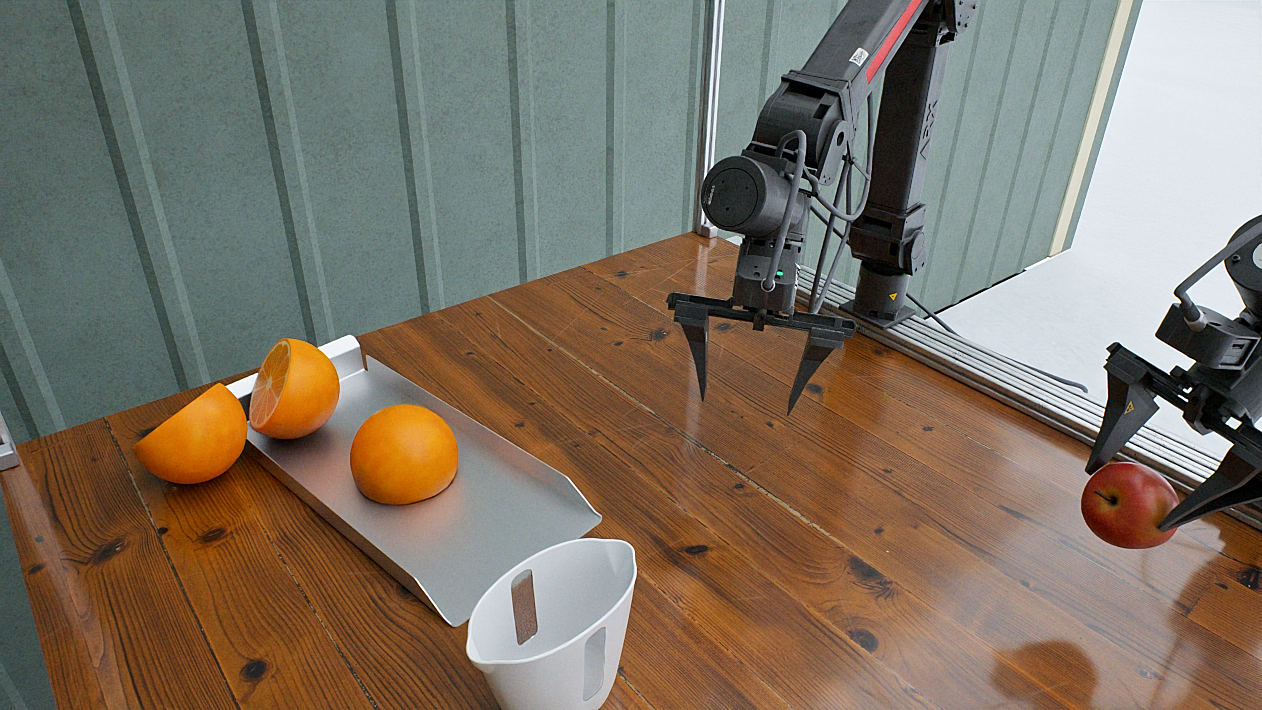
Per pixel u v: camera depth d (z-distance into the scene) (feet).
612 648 1.841
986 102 8.796
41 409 4.230
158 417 2.867
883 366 3.256
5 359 4.036
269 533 2.397
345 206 4.857
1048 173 10.357
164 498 2.512
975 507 2.558
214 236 4.458
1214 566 2.351
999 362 3.169
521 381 3.112
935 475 2.688
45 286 4.038
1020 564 2.351
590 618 2.041
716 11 3.774
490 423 2.882
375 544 2.261
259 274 4.702
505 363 3.217
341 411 2.916
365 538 2.283
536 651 2.025
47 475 2.587
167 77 4.001
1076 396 2.978
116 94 3.869
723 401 3.027
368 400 2.978
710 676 2.014
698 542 2.408
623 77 5.681
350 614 2.151
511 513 2.490
